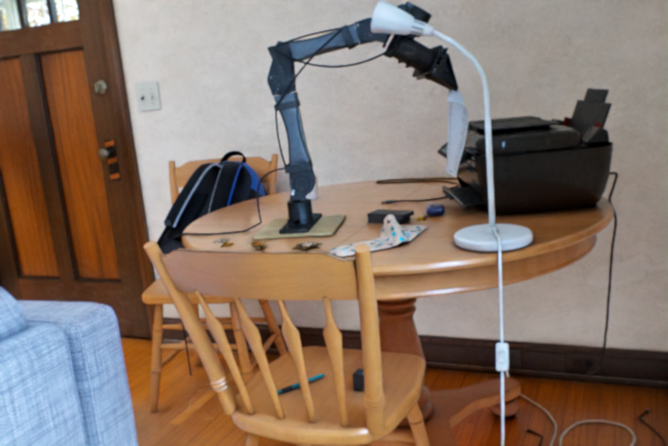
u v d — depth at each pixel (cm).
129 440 167.5
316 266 115.3
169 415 240.5
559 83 219.3
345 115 250.6
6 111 318.4
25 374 138.8
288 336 126.8
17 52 305.5
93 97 294.6
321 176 260.3
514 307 242.6
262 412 143.3
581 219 160.9
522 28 219.8
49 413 144.6
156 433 228.7
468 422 217.0
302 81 254.2
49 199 318.7
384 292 144.1
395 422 137.5
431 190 215.1
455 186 216.3
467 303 249.2
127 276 310.9
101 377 158.4
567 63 217.0
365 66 243.3
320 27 246.5
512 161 164.5
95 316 157.9
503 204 169.3
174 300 134.2
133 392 261.5
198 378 268.5
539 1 215.9
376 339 121.7
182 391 258.4
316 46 166.5
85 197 311.6
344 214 191.7
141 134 288.7
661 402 217.6
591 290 230.6
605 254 226.1
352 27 165.2
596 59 213.4
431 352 257.5
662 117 209.9
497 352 137.3
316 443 134.5
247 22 257.3
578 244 157.5
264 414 142.4
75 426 151.4
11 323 142.3
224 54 264.3
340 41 166.0
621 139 216.0
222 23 261.5
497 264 144.6
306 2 246.3
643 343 228.0
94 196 309.4
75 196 313.9
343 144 253.6
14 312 143.4
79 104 300.4
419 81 237.0
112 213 305.6
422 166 243.7
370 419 131.0
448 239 154.4
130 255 307.2
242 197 238.6
